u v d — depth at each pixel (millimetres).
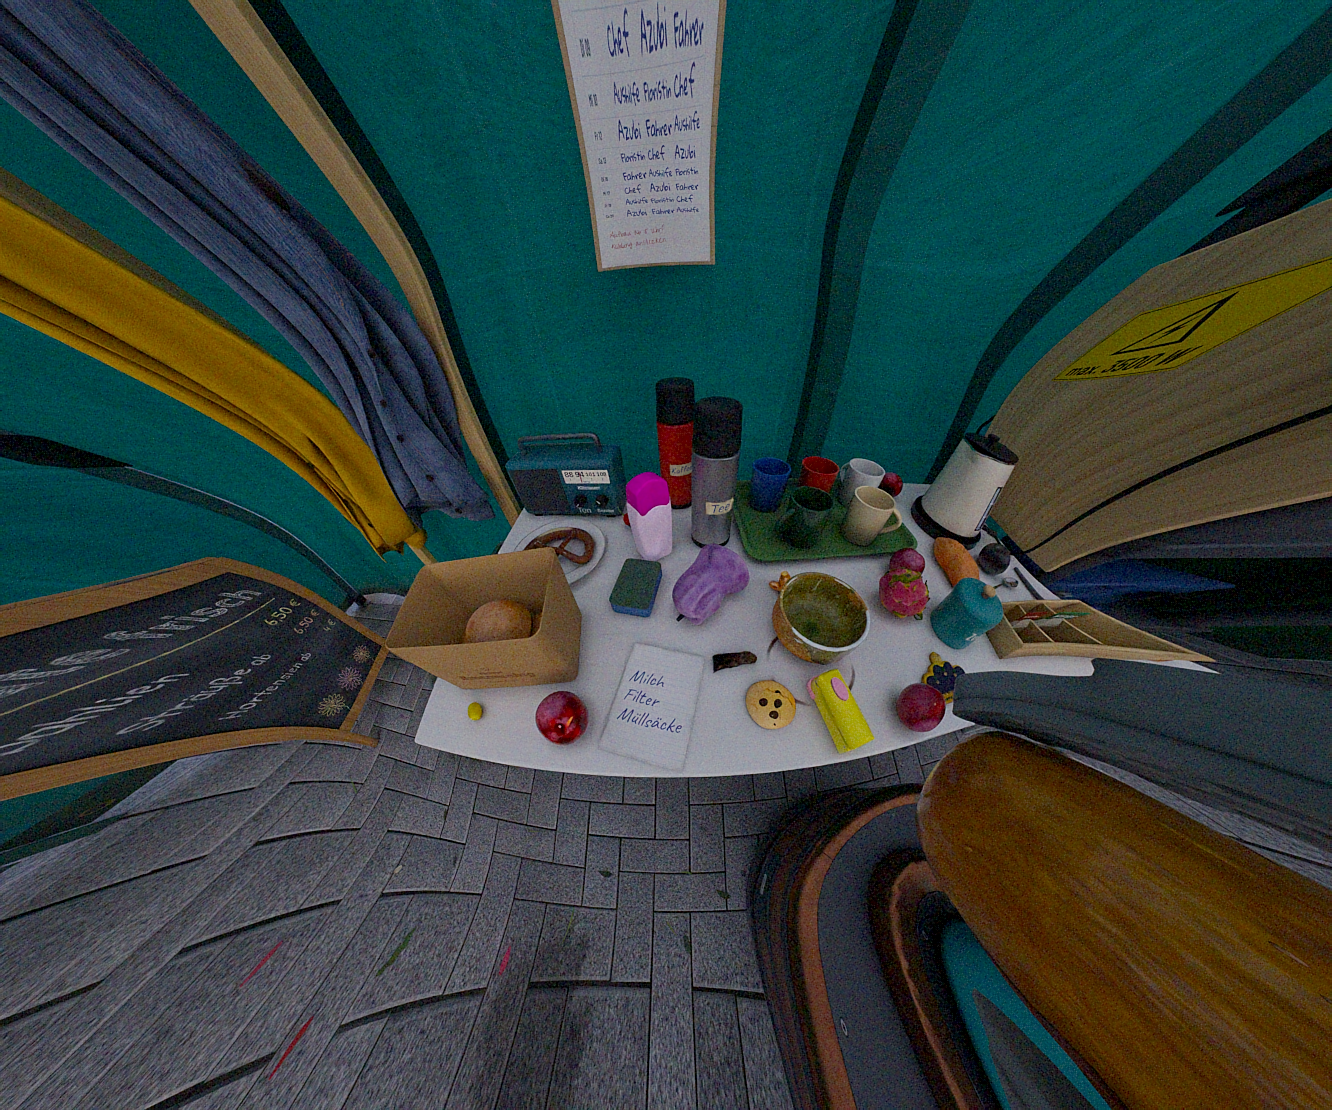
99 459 727
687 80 281
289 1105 493
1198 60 354
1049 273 437
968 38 325
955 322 490
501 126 335
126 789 786
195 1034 549
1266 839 660
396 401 426
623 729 326
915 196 374
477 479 853
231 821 729
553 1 267
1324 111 401
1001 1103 255
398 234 327
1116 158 379
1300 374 292
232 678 613
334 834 675
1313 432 287
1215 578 594
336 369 348
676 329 568
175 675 574
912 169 363
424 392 464
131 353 348
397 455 496
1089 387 362
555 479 552
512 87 324
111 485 757
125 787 785
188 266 459
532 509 618
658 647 406
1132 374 340
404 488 543
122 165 255
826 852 388
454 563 345
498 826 716
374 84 332
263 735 630
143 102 247
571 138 347
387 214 317
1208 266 325
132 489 770
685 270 477
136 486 758
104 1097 542
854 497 489
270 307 304
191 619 592
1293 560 558
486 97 325
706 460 405
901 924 299
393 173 355
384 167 350
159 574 585
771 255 465
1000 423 480
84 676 535
